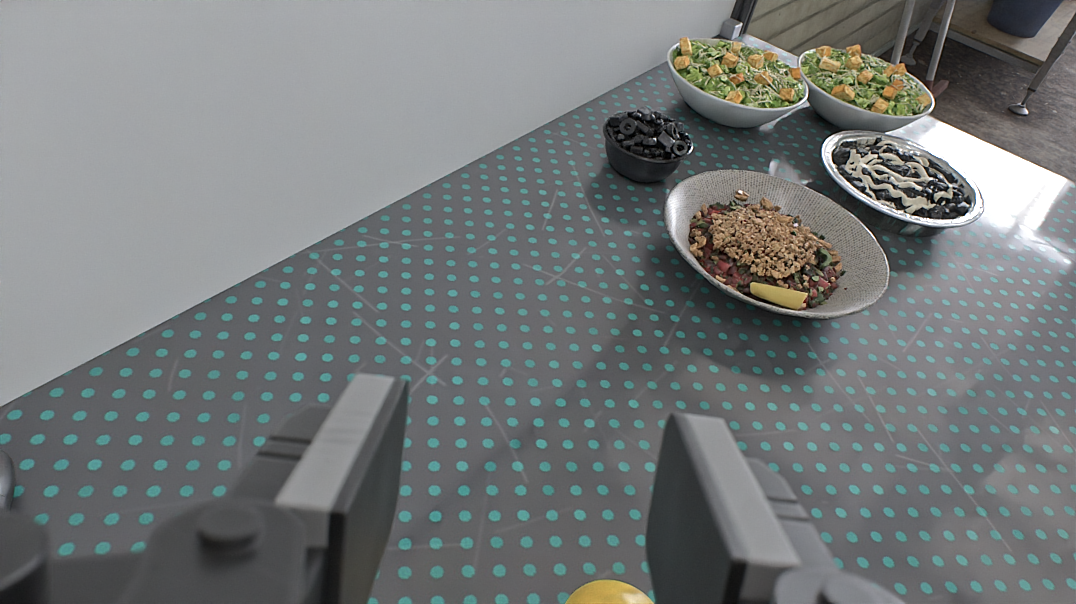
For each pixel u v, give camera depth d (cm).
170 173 66.6
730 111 114.5
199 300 77.2
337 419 9.1
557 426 73.8
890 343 90.6
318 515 7.3
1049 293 103.4
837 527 70.8
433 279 85.6
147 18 57.7
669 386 79.9
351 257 86.0
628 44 120.5
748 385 81.9
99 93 57.9
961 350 91.9
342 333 77.8
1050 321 98.9
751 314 90.3
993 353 92.4
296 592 5.9
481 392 75.3
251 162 73.1
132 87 59.7
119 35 56.7
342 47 74.4
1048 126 329.2
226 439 66.9
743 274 90.6
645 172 103.0
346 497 7.5
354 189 87.0
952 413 84.0
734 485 8.8
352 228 89.6
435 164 96.8
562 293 87.5
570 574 63.2
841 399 82.7
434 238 90.7
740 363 84.1
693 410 78.1
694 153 114.3
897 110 120.4
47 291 63.3
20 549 6.0
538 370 78.6
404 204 94.3
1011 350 93.4
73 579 6.5
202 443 66.3
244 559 6.2
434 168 97.1
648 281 91.5
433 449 69.7
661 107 122.8
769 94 115.7
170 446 65.5
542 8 97.2
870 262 94.2
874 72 126.5
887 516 72.6
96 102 58.1
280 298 79.8
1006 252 108.9
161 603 5.6
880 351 89.3
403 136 88.9
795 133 123.9
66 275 63.9
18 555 5.9
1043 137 320.5
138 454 64.5
